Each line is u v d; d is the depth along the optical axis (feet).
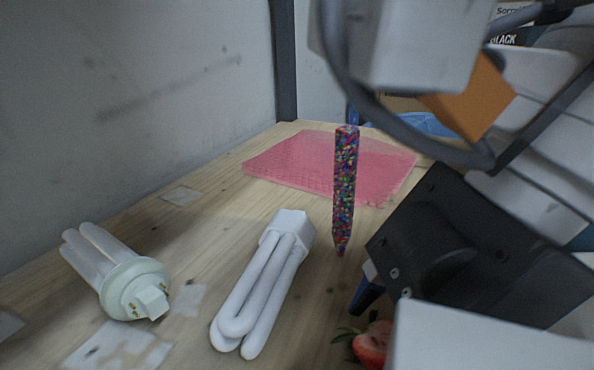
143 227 1.109
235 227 1.095
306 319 0.754
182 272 0.906
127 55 1.161
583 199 0.391
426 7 0.198
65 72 0.991
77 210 1.115
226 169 1.520
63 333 0.737
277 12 1.850
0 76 0.853
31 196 0.978
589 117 0.349
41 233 1.026
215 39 1.546
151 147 1.341
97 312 0.788
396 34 0.204
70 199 1.086
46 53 0.936
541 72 0.380
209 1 1.461
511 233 0.420
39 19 0.904
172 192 1.330
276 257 0.762
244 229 1.083
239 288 0.680
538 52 0.385
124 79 1.170
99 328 0.747
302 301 0.803
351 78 0.275
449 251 0.447
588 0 0.363
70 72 1.004
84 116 1.070
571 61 0.362
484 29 0.211
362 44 0.234
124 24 1.127
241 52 1.746
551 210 0.417
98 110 1.108
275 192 1.307
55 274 0.912
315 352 0.680
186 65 1.418
